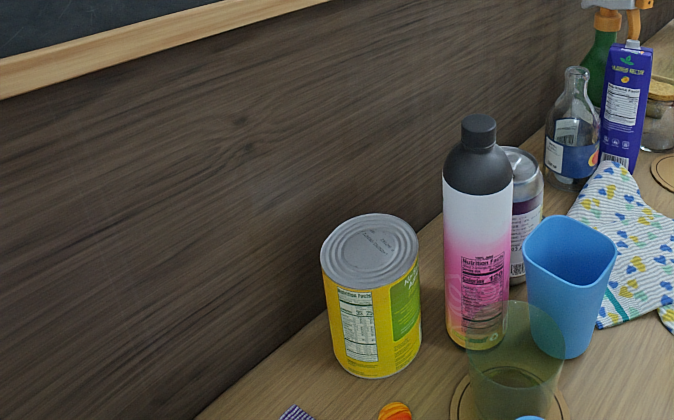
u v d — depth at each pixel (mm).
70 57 250
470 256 377
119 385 326
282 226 402
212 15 303
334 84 409
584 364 409
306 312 446
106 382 319
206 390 379
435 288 481
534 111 715
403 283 377
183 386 362
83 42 253
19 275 268
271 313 414
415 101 497
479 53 568
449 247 388
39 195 265
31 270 271
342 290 367
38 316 280
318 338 433
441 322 448
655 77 842
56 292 283
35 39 241
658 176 628
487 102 607
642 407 377
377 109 456
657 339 428
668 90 664
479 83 583
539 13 658
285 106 377
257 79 353
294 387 392
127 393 331
